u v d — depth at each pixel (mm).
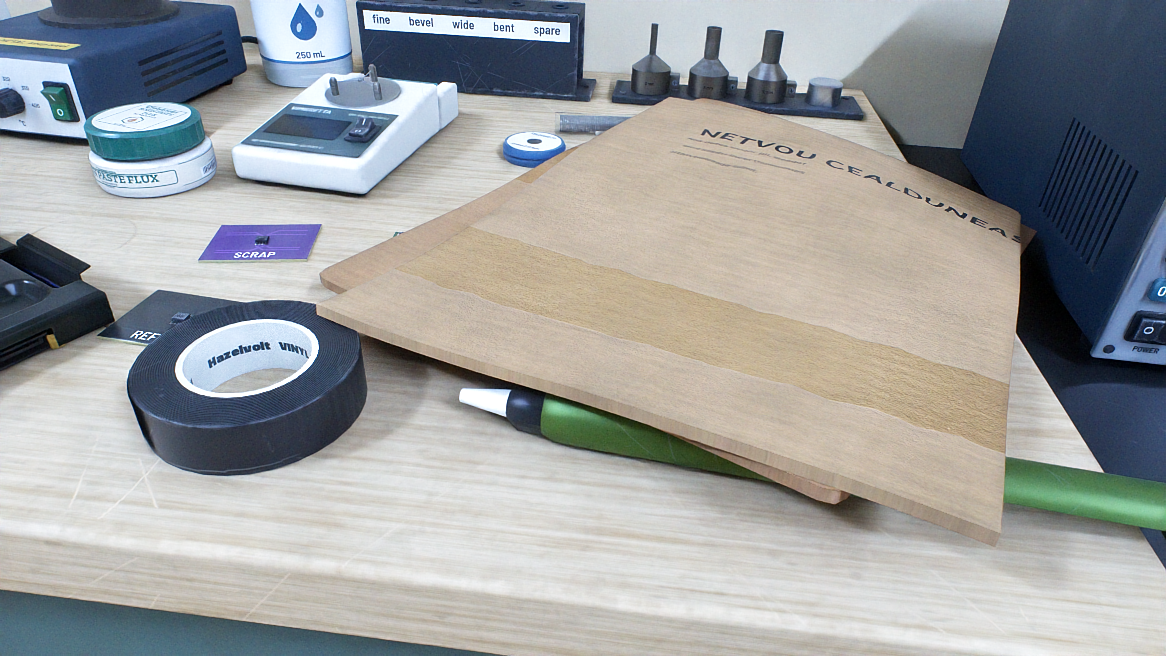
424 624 207
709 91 526
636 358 238
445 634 208
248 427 216
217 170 410
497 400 239
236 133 457
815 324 268
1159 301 327
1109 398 336
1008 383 244
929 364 250
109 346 275
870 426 210
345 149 382
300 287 313
